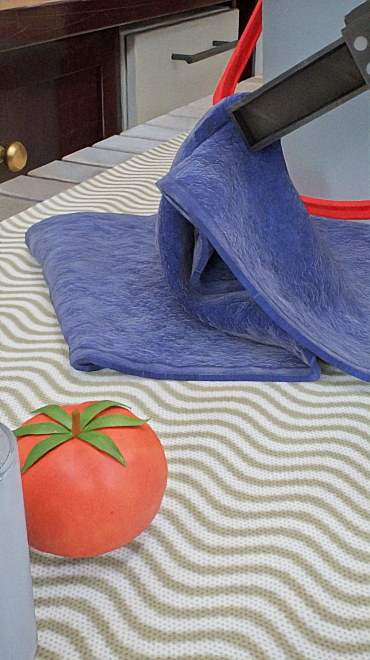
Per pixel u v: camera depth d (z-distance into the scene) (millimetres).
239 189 385
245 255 374
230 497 300
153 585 260
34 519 248
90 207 591
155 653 236
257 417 347
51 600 254
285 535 281
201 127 393
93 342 378
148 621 247
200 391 366
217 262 426
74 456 252
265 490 303
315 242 402
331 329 396
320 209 552
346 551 275
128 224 509
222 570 266
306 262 400
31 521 249
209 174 376
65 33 919
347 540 280
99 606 252
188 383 372
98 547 254
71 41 1011
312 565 269
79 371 381
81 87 1068
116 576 263
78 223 497
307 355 367
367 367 368
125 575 264
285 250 396
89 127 1107
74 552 254
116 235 494
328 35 512
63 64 1006
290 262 397
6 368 382
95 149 739
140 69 1151
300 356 371
